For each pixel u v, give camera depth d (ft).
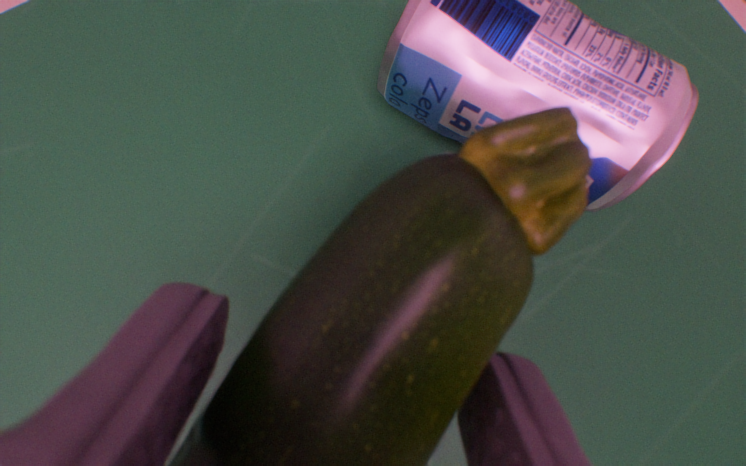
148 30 0.698
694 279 0.690
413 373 0.185
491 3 0.495
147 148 0.661
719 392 0.658
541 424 0.197
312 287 0.202
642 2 0.782
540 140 0.216
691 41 0.775
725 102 0.756
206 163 0.664
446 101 0.543
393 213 0.197
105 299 0.615
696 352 0.667
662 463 0.632
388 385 0.183
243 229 0.649
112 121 0.665
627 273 0.683
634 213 0.703
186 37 0.701
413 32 0.505
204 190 0.656
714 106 0.753
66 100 0.666
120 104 0.671
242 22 0.714
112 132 0.662
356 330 0.184
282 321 0.203
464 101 0.532
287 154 0.677
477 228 0.188
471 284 0.185
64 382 0.591
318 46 0.716
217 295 0.231
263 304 0.631
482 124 0.546
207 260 0.636
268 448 0.183
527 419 0.199
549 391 0.224
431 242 0.186
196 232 0.643
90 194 0.641
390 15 0.737
